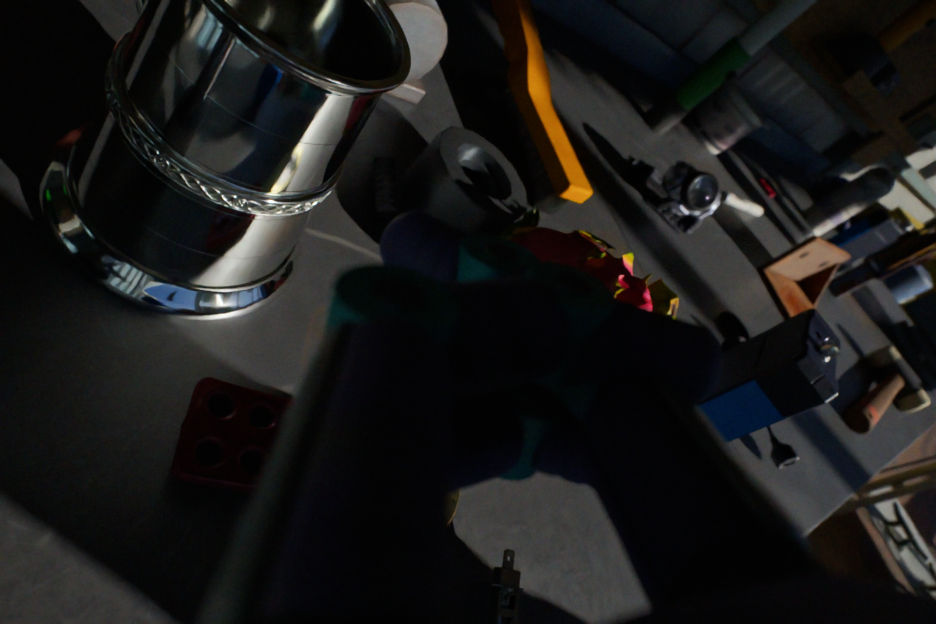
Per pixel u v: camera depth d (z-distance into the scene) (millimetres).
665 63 972
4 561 169
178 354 232
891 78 1058
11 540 172
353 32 231
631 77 921
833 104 1374
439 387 56
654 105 836
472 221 366
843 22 1022
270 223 223
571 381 84
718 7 1004
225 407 233
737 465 70
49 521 180
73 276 221
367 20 225
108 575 182
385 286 65
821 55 1020
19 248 214
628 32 876
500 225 375
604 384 83
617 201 615
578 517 331
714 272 699
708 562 62
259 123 184
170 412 219
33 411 192
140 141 192
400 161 398
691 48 1097
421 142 427
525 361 73
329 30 235
